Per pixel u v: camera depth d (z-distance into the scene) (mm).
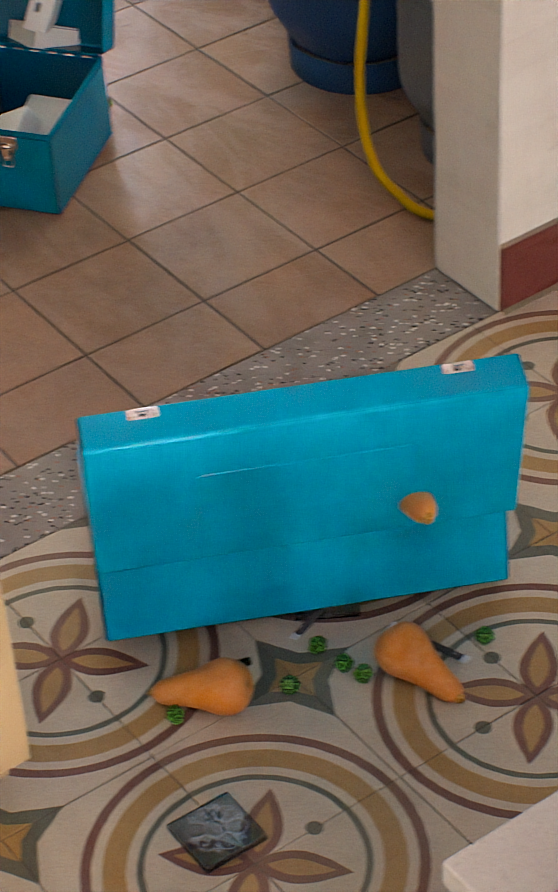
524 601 2760
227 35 3855
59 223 3442
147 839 2501
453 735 2597
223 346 3184
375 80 3666
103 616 2677
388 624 2742
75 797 2553
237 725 2626
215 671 2604
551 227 3179
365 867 2455
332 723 2621
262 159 3551
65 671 2707
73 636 2752
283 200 3459
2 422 3078
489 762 2562
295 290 3278
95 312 3261
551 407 3044
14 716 2466
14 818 2534
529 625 2728
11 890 2455
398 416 2463
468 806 2514
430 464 2539
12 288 3319
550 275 3232
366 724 2617
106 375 3147
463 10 2981
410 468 2537
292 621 2753
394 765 2566
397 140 3574
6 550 2878
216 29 3872
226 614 2701
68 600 2801
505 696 2640
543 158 3105
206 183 3506
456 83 3064
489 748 2579
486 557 2721
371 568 2702
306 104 3670
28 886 2458
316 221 3412
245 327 3216
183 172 3534
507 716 2615
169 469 2463
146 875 2462
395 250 3343
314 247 3361
